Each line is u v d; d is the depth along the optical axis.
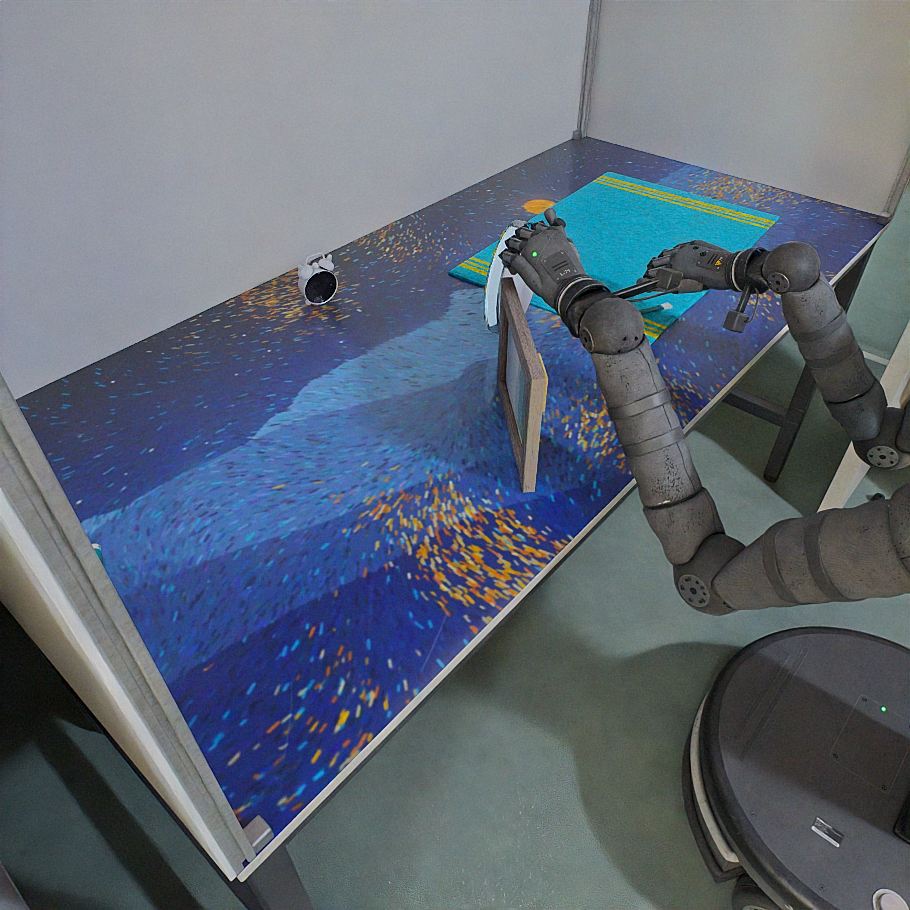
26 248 0.988
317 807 0.680
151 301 1.165
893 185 1.452
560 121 1.789
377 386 1.089
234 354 1.152
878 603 1.691
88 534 0.874
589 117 1.838
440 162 1.530
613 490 0.924
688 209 1.532
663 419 0.819
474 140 1.580
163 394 1.077
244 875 0.607
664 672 1.561
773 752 1.163
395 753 1.433
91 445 0.993
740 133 1.615
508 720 1.483
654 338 1.172
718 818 1.159
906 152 1.409
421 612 0.789
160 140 1.061
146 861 1.290
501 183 1.648
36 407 1.055
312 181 1.300
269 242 1.289
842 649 1.301
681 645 1.610
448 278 1.329
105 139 1.002
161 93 1.032
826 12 1.395
